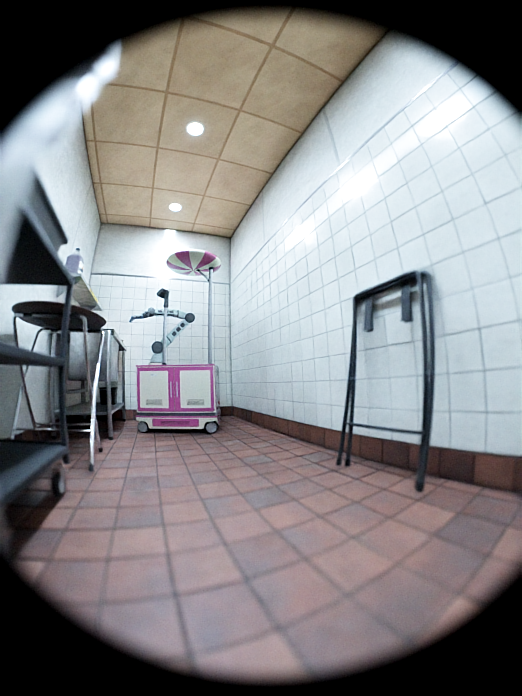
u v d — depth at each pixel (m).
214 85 1.304
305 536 0.597
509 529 0.401
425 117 0.817
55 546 0.423
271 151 2.046
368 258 1.267
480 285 0.738
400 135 0.971
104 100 1.220
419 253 0.980
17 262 0.611
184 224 3.188
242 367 2.993
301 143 1.851
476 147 0.649
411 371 1.029
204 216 3.059
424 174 0.897
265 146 1.980
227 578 0.427
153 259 3.114
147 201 2.596
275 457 1.406
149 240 3.115
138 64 1.015
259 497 0.877
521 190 0.541
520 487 0.539
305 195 1.817
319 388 1.649
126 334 2.856
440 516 0.569
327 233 1.584
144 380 2.113
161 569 0.435
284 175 2.137
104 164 1.883
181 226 3.227
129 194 2.410
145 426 2.066
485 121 0.580
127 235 2.984
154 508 0.744
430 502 0.666
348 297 1.417
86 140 1.541
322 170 1.603
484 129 0.595
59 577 0.322
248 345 2.832
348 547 0.521
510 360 0.640
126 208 2.646
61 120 0.131
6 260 0.580
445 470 0.818
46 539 0.434
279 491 0.928
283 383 2.091
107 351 1.772
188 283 3.290
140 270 3.022
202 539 0.584
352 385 1.213
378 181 1.154
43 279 0.776
